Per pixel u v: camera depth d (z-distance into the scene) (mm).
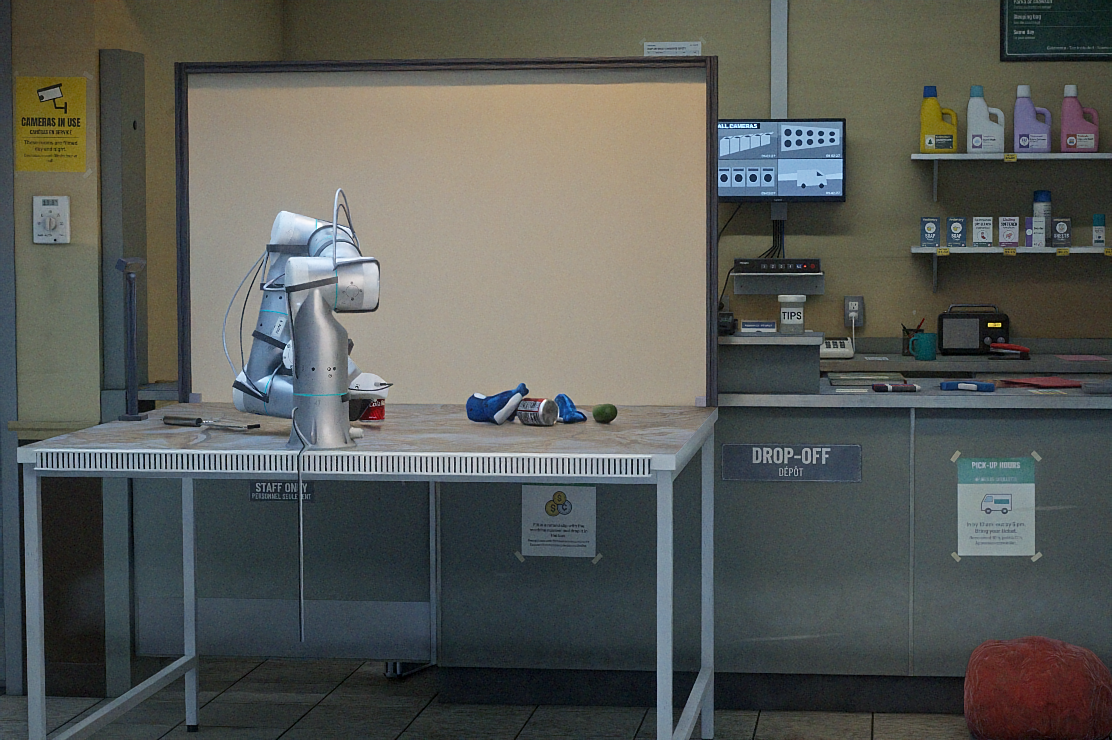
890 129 9181
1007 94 9116
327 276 5449
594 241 6630
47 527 7307
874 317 9234
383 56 9411
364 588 7224
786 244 9258
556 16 9315
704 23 9244
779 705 7103
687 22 9252
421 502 7185
